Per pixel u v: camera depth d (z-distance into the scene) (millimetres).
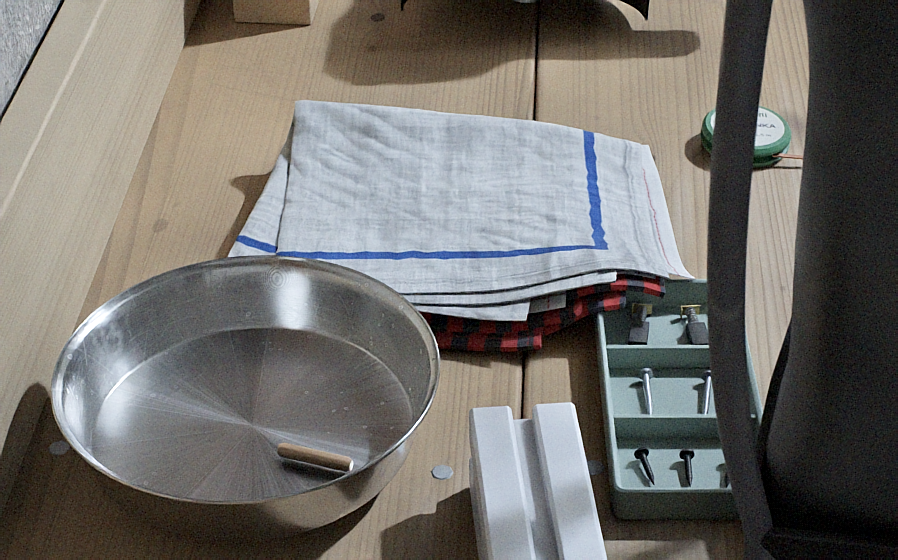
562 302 728
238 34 968
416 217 782
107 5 788
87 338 683
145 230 811
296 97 910
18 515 656
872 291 297
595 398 708
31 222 681
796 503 359
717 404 308
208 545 642
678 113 892
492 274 745
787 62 934
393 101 906
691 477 659
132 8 836
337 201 794
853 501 351
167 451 667
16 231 662
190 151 868
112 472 617
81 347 679
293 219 780
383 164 817
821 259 298
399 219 781
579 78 923
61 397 652
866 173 274
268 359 712
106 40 788
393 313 698
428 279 743
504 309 728
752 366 698
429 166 816
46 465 679
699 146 865
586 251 750
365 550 639
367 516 653
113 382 698
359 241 767
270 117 894
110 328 695
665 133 876
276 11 972
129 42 832
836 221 287
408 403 688
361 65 938
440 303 733
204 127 887
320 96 911
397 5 995
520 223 777
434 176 810
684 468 668
